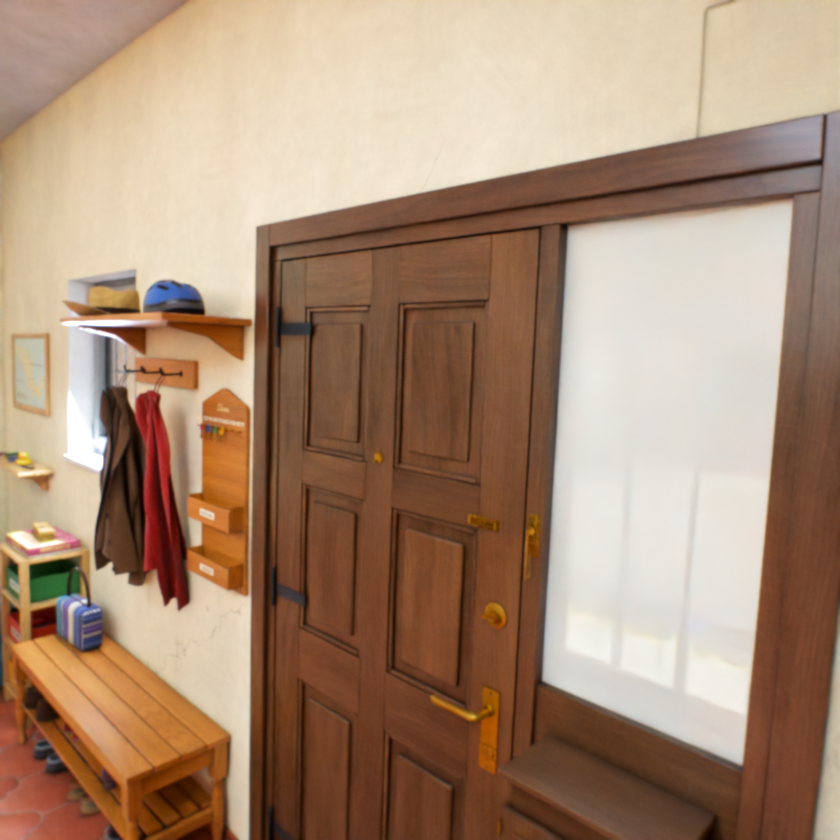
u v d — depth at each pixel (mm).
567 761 1271
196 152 2267
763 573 1054
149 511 2332
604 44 1205
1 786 2593
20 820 2411
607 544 1278
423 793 1625
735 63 1050
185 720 2327
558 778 1218
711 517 1137
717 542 1132
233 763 2265
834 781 993
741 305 1089
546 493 1341
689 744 1176
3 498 4088
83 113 2974
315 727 1929
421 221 1523
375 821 1753
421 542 1594
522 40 1329
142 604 2735
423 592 1596
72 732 2644
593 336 1280
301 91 1842
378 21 1616
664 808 1142
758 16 1023
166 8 2324
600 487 1283
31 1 2296
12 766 2722
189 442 2385
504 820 1240
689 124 1105
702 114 1090
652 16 1141
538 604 1360
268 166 1969
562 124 1274
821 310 968
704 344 1134
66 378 3259
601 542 1286
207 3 2179
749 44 1034
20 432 3844
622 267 1232
